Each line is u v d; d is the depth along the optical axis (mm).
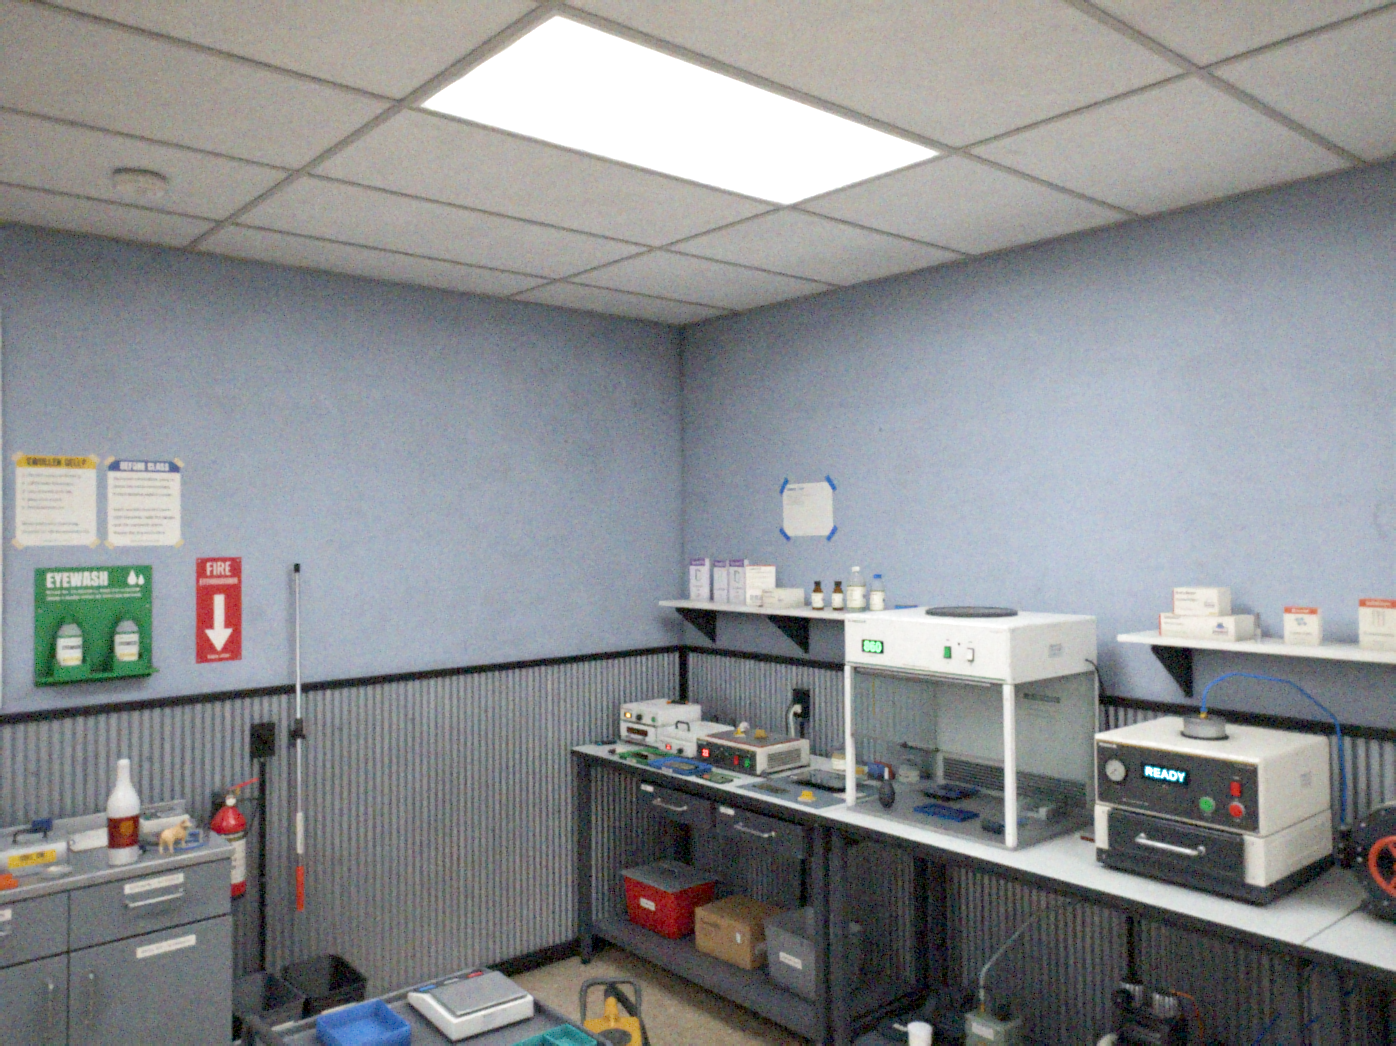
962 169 2923
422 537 4235
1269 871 2624
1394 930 2489
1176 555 3318
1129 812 2955
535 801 4535
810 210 3282
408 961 4156
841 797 3690
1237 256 3186
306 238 3535
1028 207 3278
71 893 2944
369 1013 2149
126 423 3562
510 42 2128
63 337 3451
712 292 4401
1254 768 2621
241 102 2435
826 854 3548
